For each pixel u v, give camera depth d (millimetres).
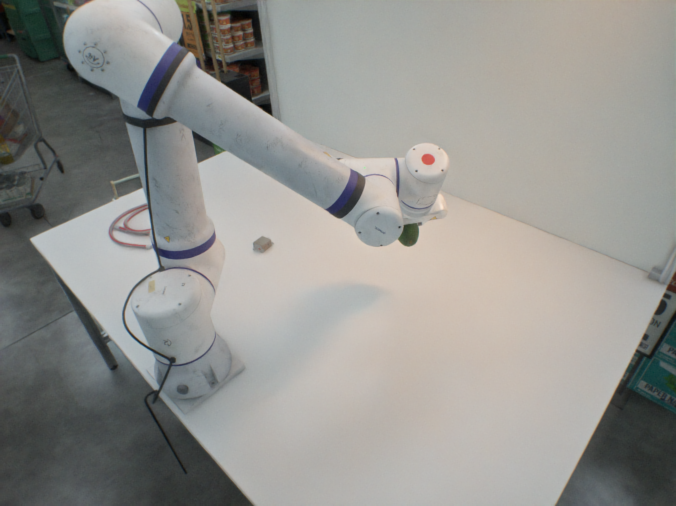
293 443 1032
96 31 658
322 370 1190
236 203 1864
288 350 1248
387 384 1146
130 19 689
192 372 1090
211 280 1138
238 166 2122
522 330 1263
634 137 1268
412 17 1577
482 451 995
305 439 1039
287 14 1993
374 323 1311
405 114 1808
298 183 839
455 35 1499
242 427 1070
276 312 1364
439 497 923
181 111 747
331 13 1819
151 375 1180
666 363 1812
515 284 1411
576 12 1219
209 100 747
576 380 1126
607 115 1291
